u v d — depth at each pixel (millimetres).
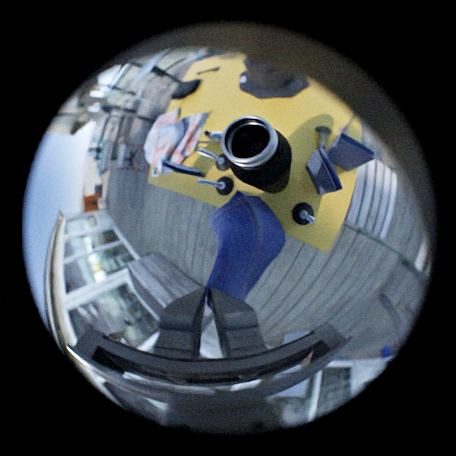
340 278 787
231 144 100
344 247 744
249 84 189
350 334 720
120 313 5211
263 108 210
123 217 2436
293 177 232
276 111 201
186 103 290
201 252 1391
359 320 669
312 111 163
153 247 1893
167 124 337
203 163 316
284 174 112
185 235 1447
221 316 62
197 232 1353
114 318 4604
